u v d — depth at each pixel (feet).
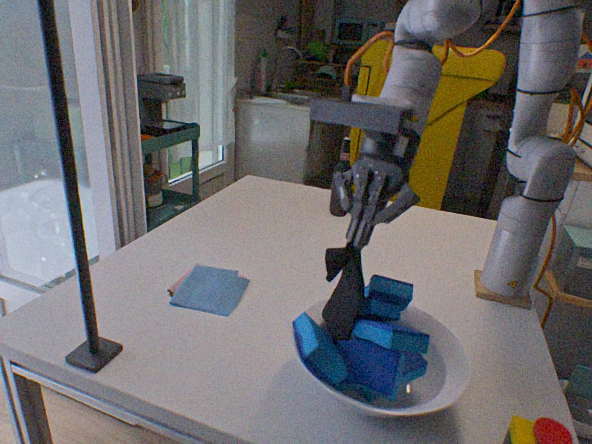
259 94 9.943
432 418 1.920
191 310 2.544
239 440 1.757
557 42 2.233
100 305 2.522
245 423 1.821
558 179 2.531
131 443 4.428
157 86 5.622
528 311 2.806
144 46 6.558
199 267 2.885
